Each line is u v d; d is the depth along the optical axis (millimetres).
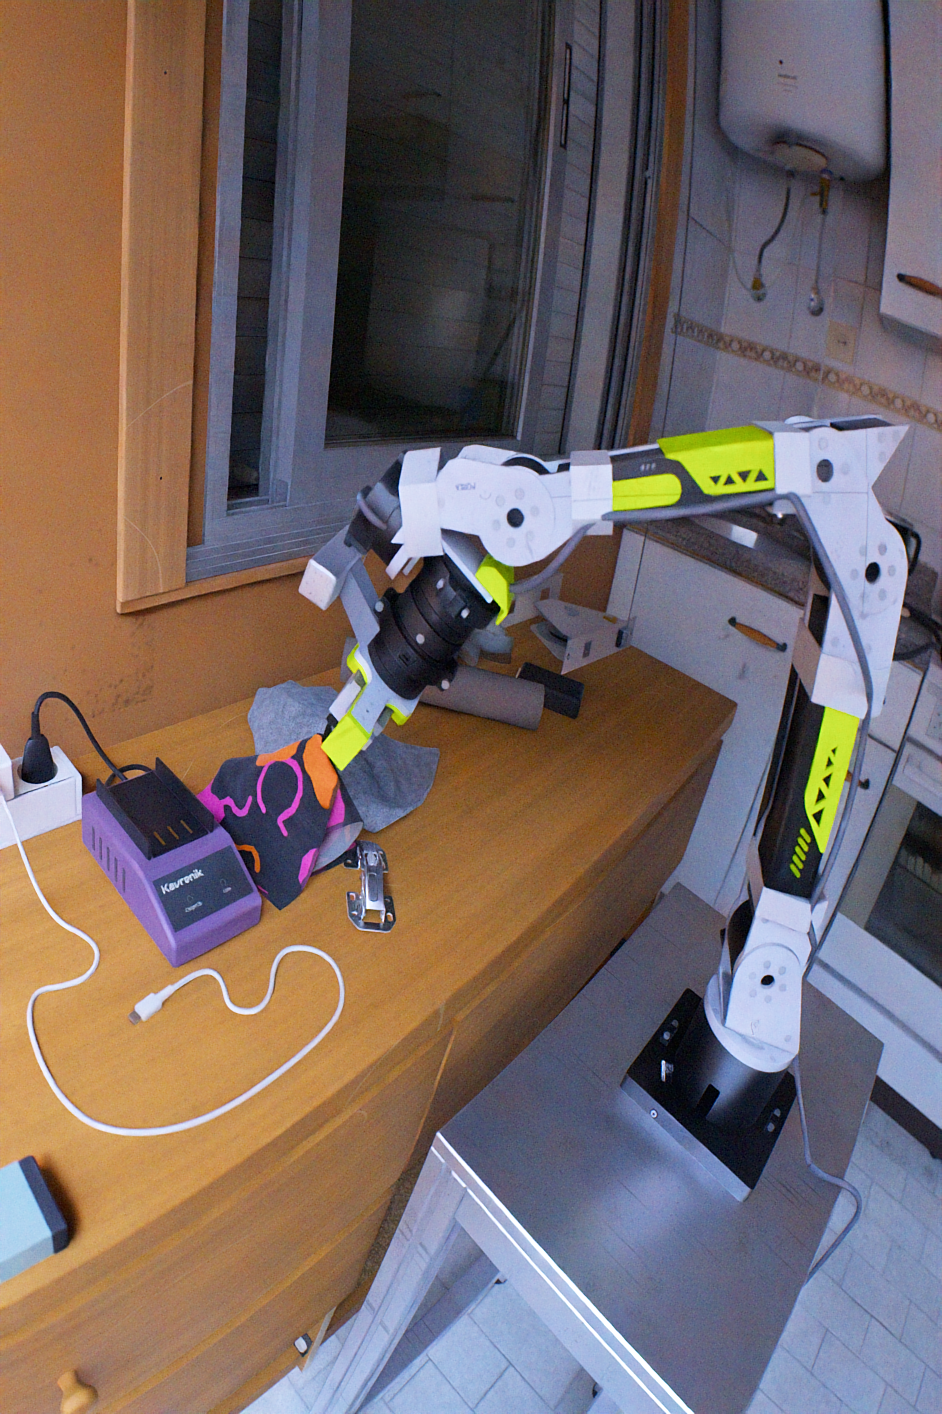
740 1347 310
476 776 778
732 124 1147
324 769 607
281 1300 605
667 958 614
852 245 1186
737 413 1592
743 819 1313
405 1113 583
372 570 1010
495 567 472
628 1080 495
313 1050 491
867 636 322
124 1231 382
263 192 885
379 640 542
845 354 1276
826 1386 648
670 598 1411
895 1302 698
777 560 1213
